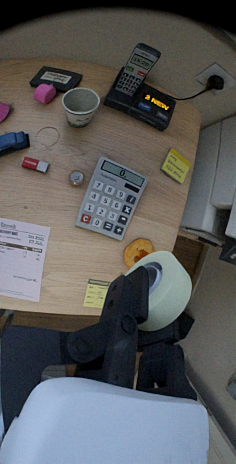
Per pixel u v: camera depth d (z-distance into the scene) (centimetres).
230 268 106.5
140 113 21.9
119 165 27.6
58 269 37.3
